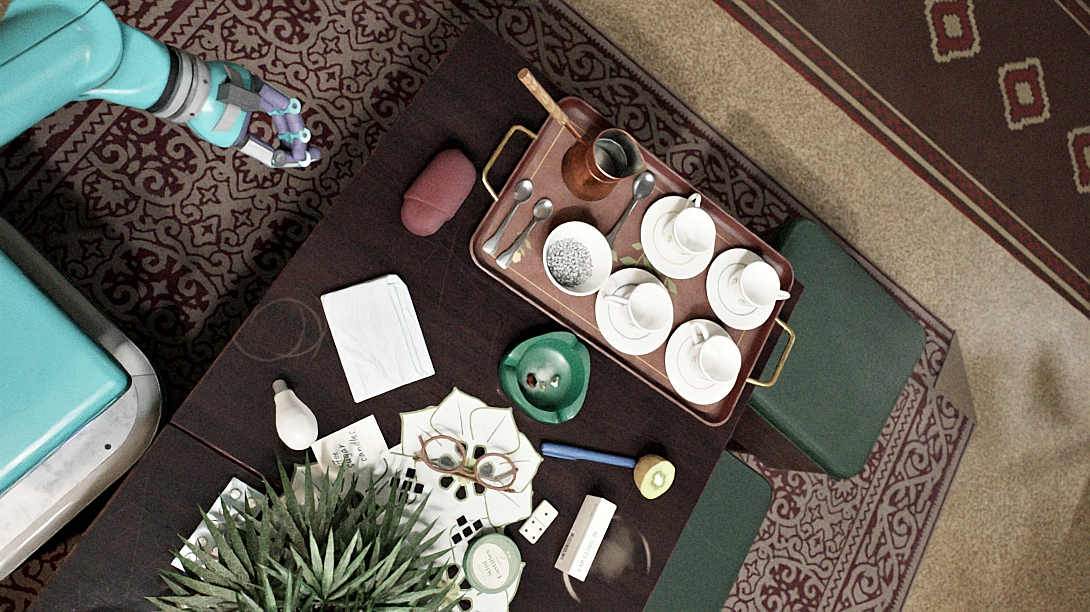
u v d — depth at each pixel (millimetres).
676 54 1865
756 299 1104
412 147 981
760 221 1885
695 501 1061
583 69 1763
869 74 2069
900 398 1971
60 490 1102
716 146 1866
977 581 1995
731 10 1934
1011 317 2151
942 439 2003
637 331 1049
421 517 929
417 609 776
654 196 1091
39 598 787
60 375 884
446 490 943
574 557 945
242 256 1458
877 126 2057
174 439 847
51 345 884
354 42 1584
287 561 776
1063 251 2250
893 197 2052
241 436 871
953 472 2003
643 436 1045
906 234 2053
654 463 992
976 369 2082
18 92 546
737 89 1916
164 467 840
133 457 1144
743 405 1106
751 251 1138
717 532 1266
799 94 1983
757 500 1304
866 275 1448
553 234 976
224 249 1449
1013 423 2106
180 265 1419
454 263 982
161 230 1415
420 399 946
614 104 1781
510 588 956
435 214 931
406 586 770
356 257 940
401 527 919
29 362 875
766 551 1779
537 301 1008
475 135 1013
